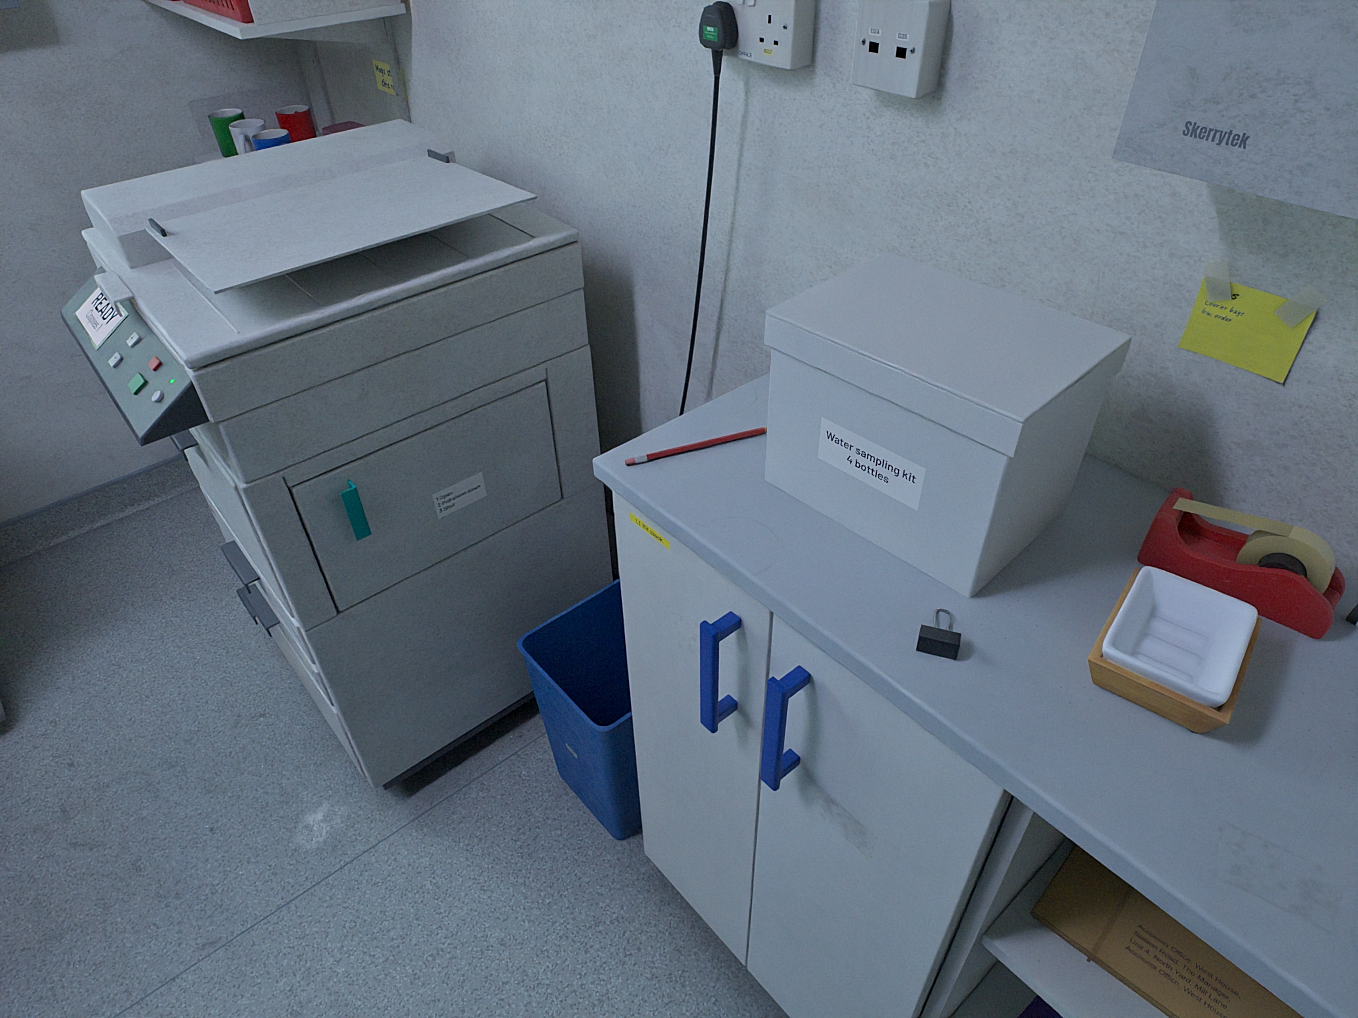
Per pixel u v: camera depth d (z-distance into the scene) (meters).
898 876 0.825
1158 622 0.676
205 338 1.043
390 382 1.200
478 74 1.507
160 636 2.006
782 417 0.806
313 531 1.233
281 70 2.106
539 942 1.444
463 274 1.193
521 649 1.453
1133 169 0.745
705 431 0.942
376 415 1.210
